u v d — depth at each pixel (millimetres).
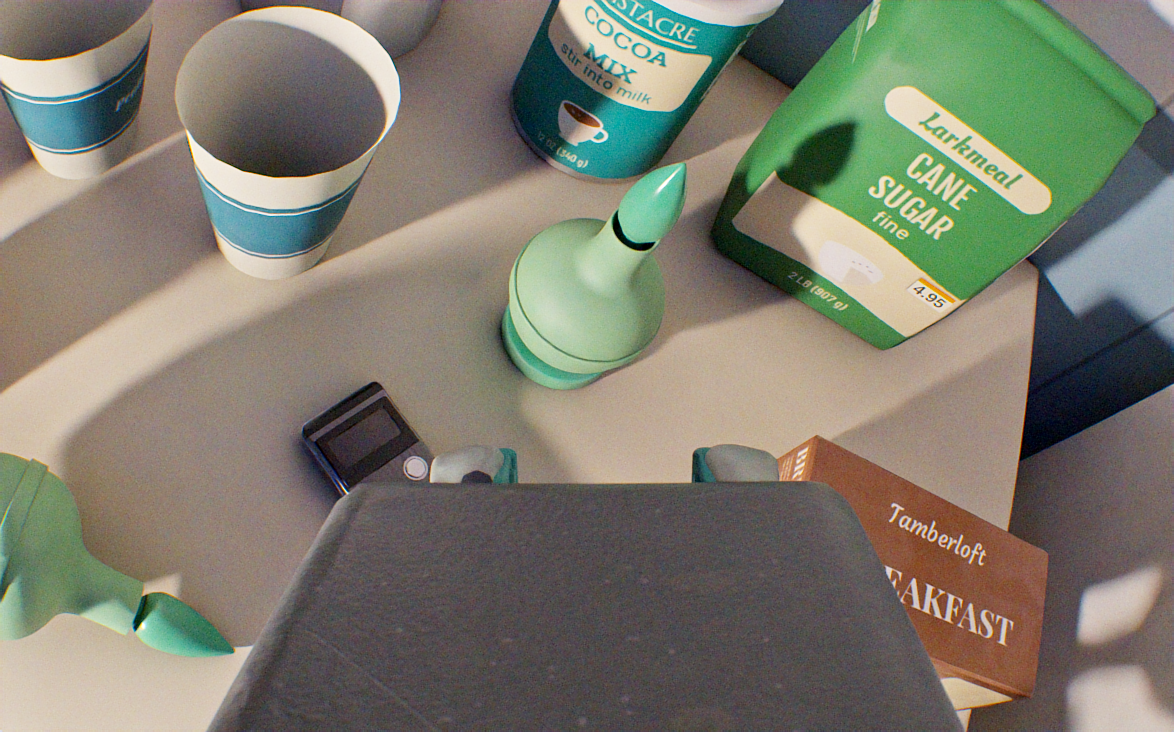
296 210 283
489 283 378
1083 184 321
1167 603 414
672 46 339
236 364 319
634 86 361
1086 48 297
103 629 259
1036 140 316
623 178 425
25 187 308
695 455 138
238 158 335
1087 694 435
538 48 385
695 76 360
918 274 391
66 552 227
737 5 322
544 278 322
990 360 485
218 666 271
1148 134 434
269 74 309
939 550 312
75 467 277
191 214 335
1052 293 562
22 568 210
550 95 387
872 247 388
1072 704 441
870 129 338
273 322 332
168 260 324
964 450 446
